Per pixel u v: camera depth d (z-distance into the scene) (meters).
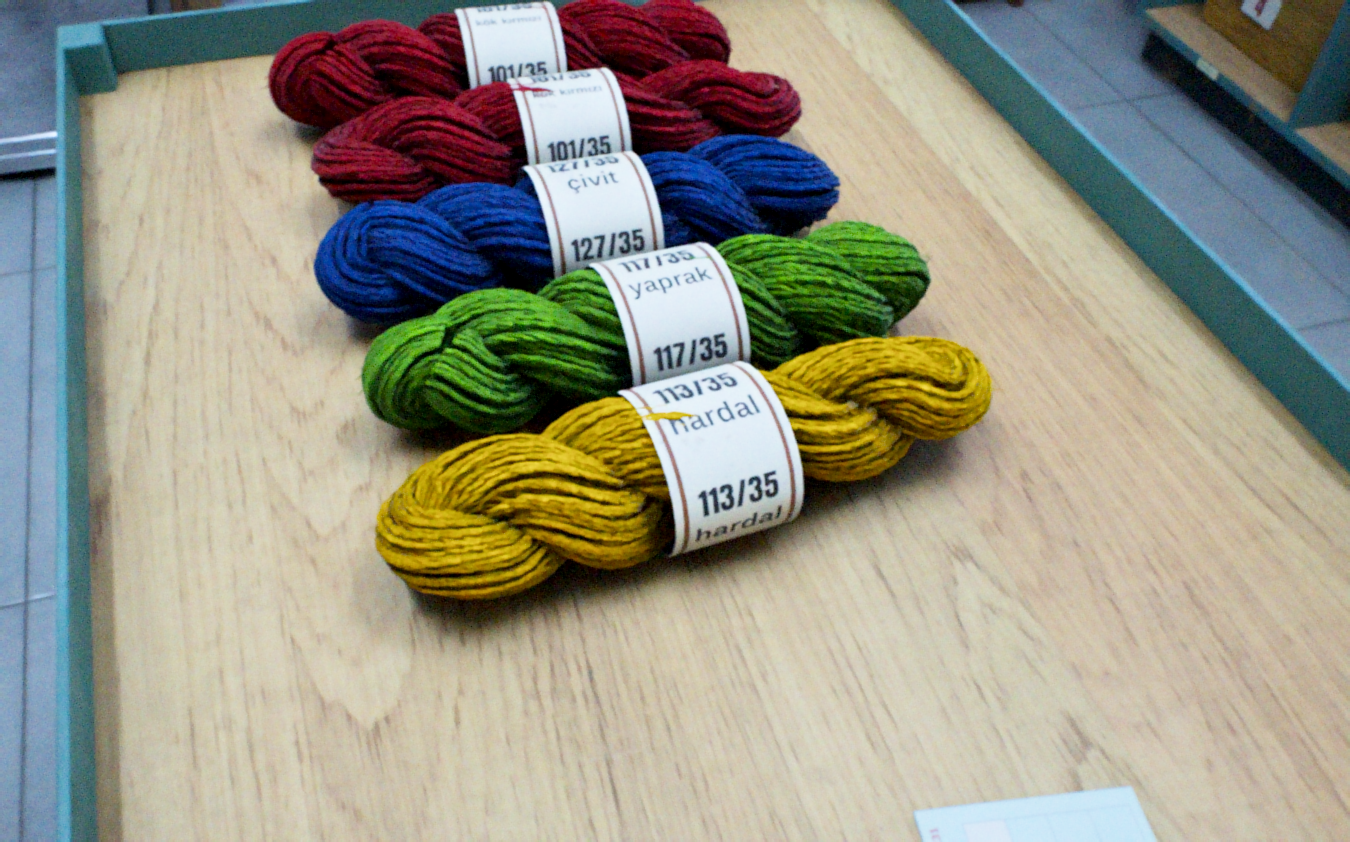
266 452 0.493
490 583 0.417
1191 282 0.570
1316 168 1.927
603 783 0.397
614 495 0.424
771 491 0.437
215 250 0.583
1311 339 1.710
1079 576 0.463
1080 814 0.394
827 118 0.683
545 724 0.411
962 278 0.587
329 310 0.555
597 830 0.386
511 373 0.483
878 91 0.705
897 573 0.461
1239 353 0.550
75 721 0.381
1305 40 1.934
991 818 0.392
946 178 0.645
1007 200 0.633
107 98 0.673
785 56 0.729
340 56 0.634
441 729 0.409
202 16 0.684
